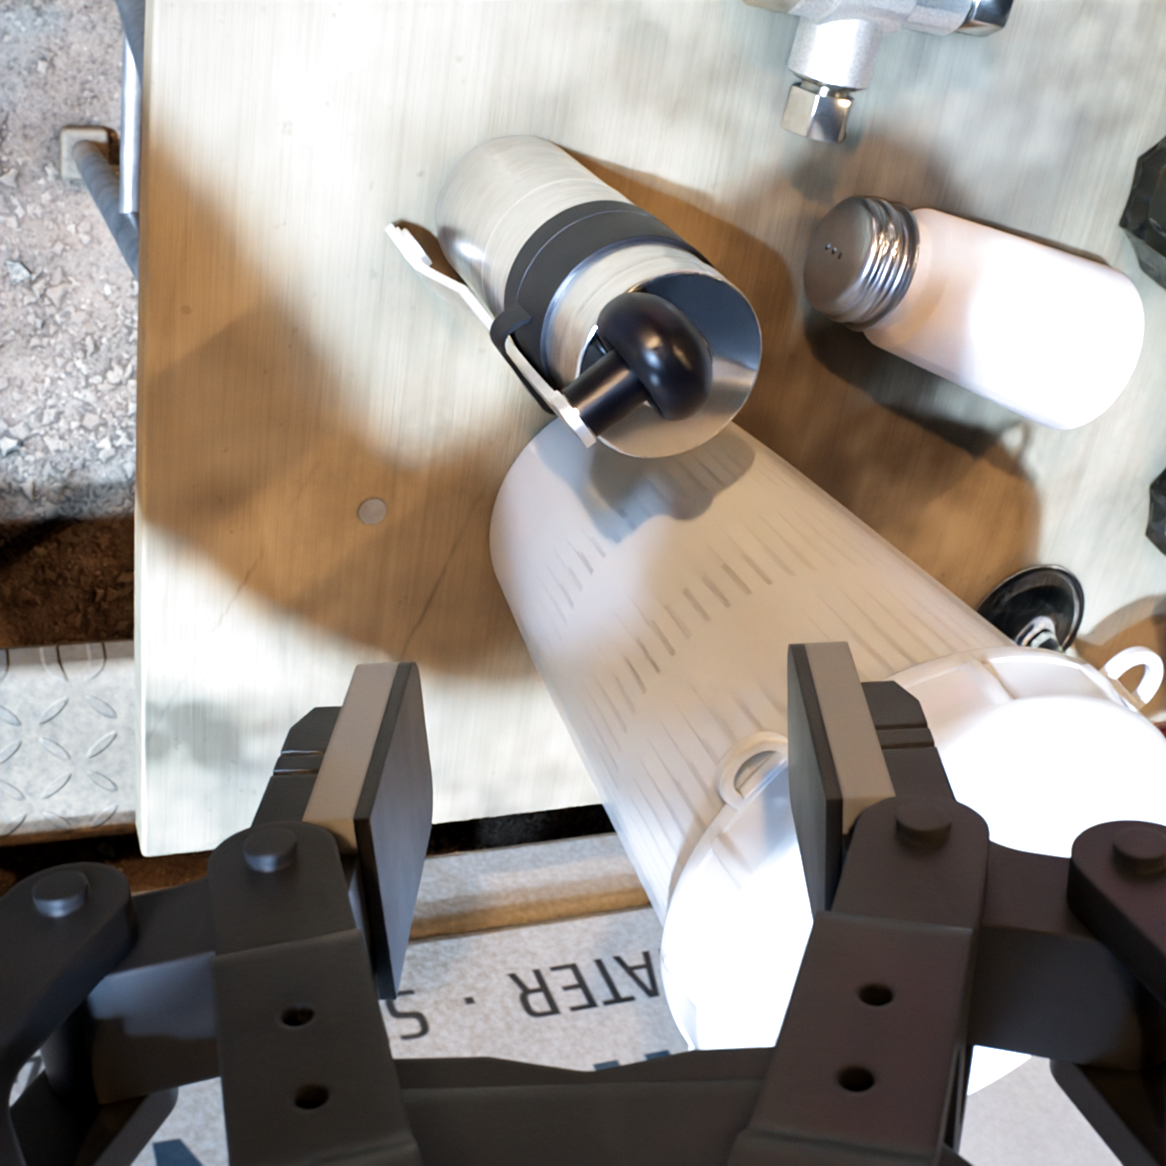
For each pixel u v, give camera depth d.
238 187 0.400
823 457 0.521
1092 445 0.566
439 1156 0.103
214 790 0.499
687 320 0.314
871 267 0.440
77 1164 0.129
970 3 0.419
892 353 0.474
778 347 0.491
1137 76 0.487
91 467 1.277
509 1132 0.105
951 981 0.108
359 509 0.464
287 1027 0.108
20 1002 0.119
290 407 0.439
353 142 0.405
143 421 0.425
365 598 0.482
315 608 0.477
